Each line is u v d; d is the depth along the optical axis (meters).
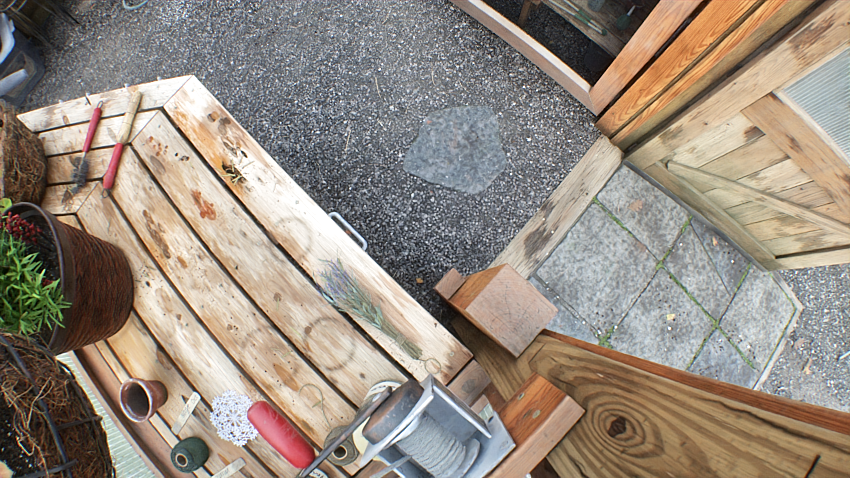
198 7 1.675
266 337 0.655
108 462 0.221
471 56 1.610
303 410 0.632
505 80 1.590
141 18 1.682
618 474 0.166
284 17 1.655
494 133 1.540
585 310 1.418
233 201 0.698
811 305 1.407
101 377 0.632
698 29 0.833
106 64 1.635
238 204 0.702
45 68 1.651
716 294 1.421
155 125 0.728
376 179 1.514
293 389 0.639
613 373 0.253
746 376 1.354
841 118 0.649
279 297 0.667
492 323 0.465
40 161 0.663
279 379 0.642
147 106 0.736
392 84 1.586
